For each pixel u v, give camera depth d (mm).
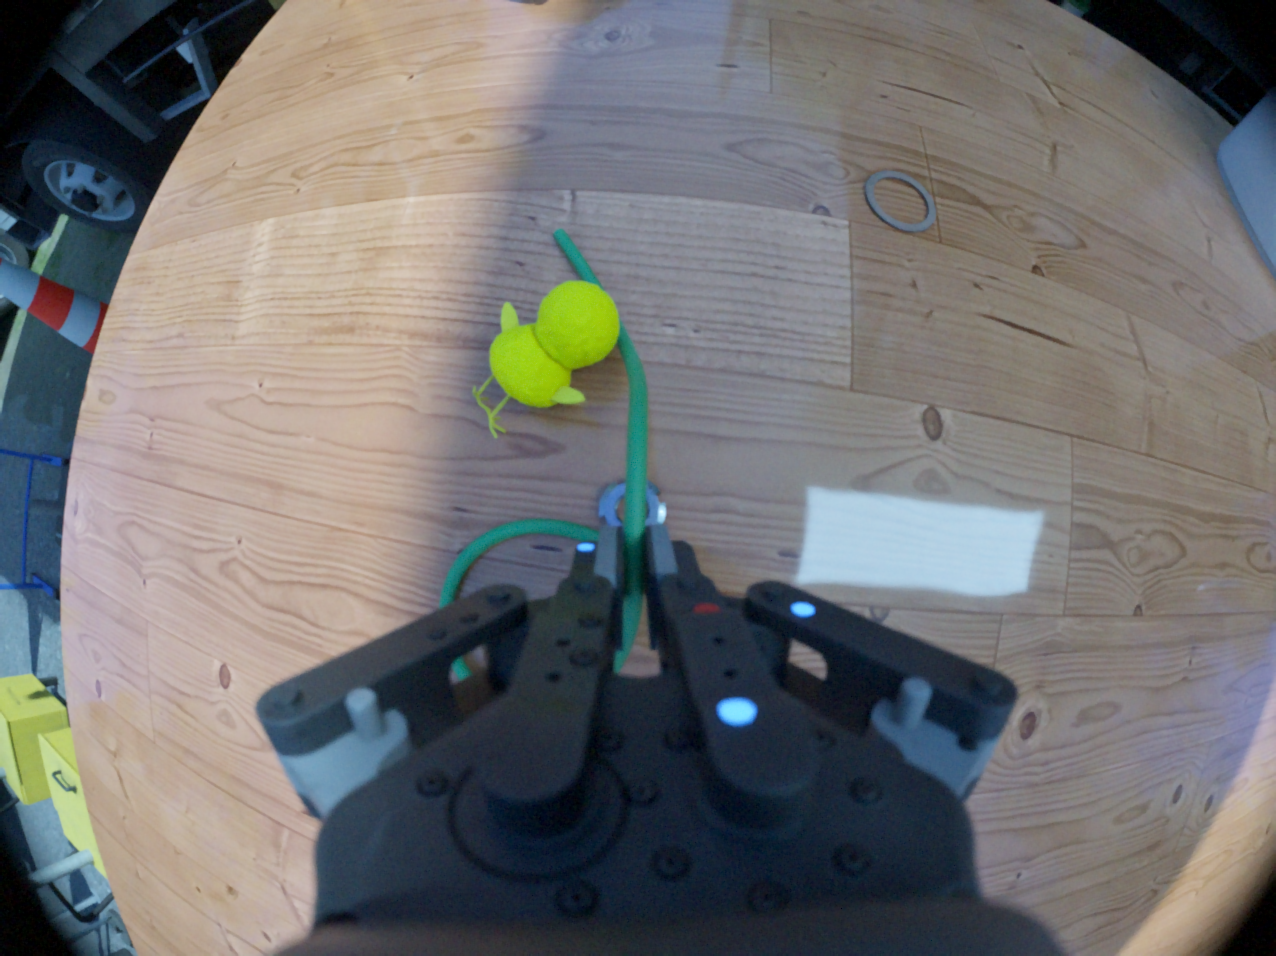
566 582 104
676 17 234
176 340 225
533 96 228
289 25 271
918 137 215
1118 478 187
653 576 111
